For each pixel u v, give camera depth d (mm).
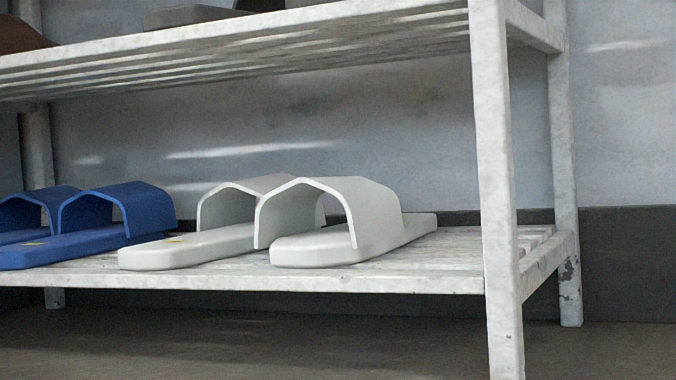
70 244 744
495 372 500
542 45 665
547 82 748
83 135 1040
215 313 942
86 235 799
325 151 890
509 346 495
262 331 829
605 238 757
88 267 710
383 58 800
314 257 583
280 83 908
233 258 706
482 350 694
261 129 924
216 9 605
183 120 970
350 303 878
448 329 781
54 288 1036
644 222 741
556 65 741
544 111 784
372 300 866
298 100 900
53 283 659
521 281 519
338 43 654
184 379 667
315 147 895
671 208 730
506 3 513
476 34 489
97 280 638
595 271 763
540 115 786
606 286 760
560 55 739
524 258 591
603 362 631
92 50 622
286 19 547
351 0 526
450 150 828
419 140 842
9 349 822
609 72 755
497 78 486
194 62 715
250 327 852
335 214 884
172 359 737
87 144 1038
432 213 779
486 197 494
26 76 729
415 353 700
